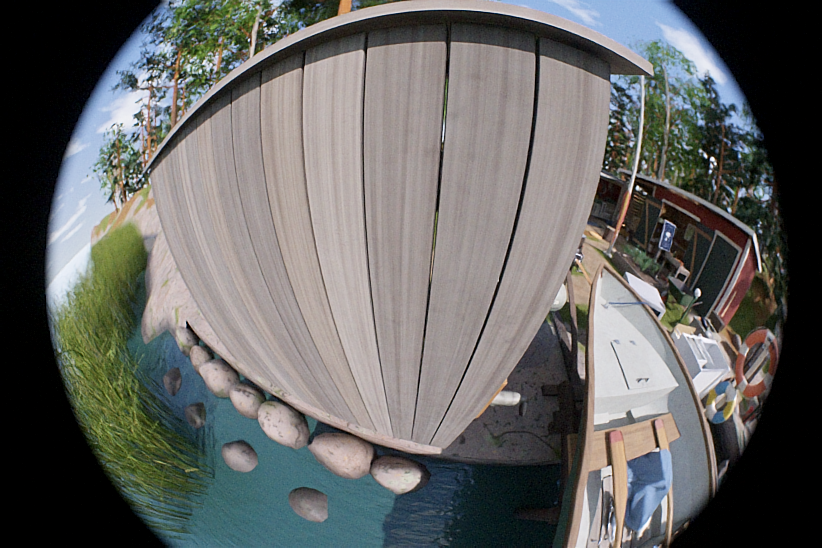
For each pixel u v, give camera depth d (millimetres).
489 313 383
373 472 1034
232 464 801
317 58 194
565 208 248
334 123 257
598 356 917
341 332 533
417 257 353
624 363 821
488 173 255
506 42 145
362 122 257
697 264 2032
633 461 457
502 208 276
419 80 204
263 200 364
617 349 921
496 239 303
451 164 261
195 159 341
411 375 567
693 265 2187
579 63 127
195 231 519
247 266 506
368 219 336
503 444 1100
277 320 616
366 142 267
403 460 1157
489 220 290
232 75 182
